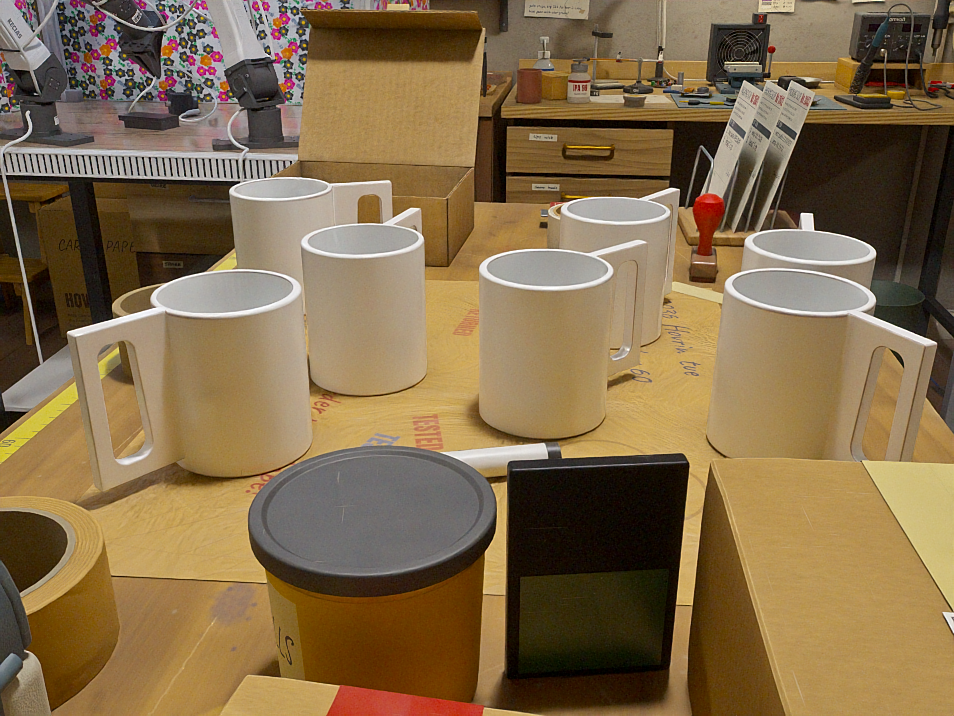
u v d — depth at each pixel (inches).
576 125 112.02
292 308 21.08
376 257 24.11
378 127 41.25
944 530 12.27
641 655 15.59
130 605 17.37
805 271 23.00
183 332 20.22
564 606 15.05
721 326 22.13
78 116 83.52
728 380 21.93
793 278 23.13
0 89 83.26
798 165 115.86
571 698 15.23
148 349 20.19
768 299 23.38
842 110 90.29
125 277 116.84
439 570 12.95
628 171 94.71
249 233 30.24
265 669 15.82
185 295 22.42
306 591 13.12
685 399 25.51
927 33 98.34
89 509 20.33
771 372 21.00
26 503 17.04
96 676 15.68
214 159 68.15
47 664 14.68
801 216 27.97
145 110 87.14
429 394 25.72
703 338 29.62
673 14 110.71
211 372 20.48
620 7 111.02
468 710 11.82
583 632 15.29
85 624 15.24
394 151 41.05
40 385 85.47
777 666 9.91
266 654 16.16
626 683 15.55
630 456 14.41
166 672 15.76
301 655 13.76
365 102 41.45
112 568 18.38
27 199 118.15
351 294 24.41
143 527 19.69
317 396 25.58
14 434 23.52
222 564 18.50
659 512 14.54
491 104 93.66
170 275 104.40
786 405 21.14
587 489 14.25
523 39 113.52
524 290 21.86
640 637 15.44
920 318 118.39
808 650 10.15
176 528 19.66
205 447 21.25
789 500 12.94
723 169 40.11
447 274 35.59
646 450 22.85
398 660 13.47
